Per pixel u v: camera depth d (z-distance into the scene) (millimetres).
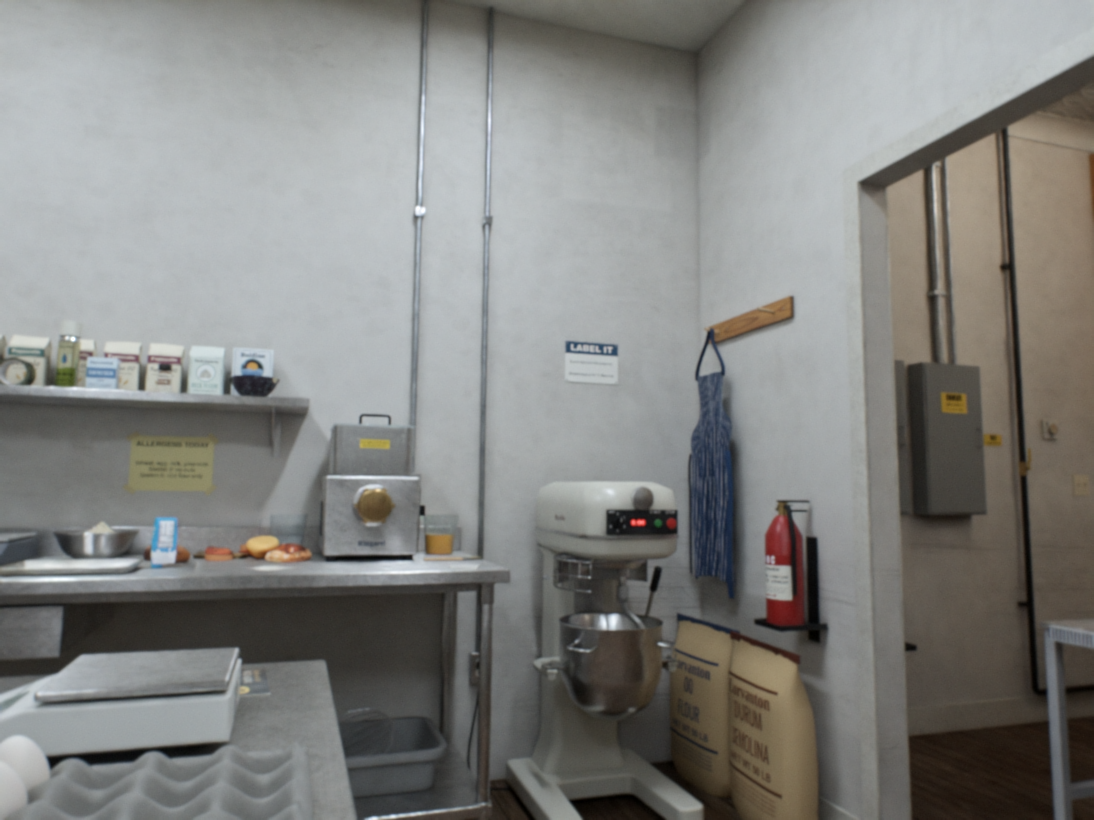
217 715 723
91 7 2901
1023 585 4029
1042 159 4378
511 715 3130
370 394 3082
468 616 3116
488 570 2381
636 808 2820
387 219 3173
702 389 3384
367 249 3135
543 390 3310
